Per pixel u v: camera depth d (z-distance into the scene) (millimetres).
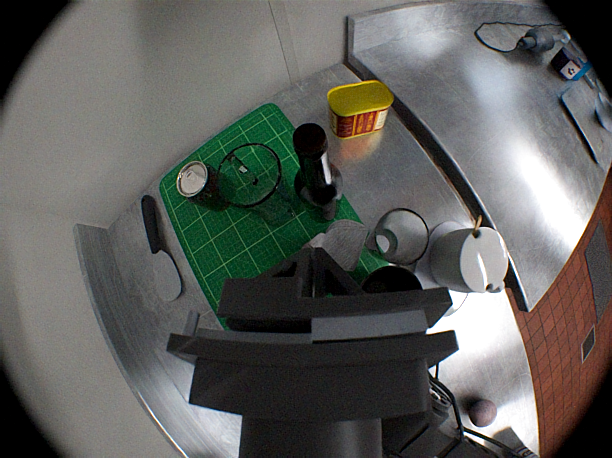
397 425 172
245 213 393
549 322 1004
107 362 280
